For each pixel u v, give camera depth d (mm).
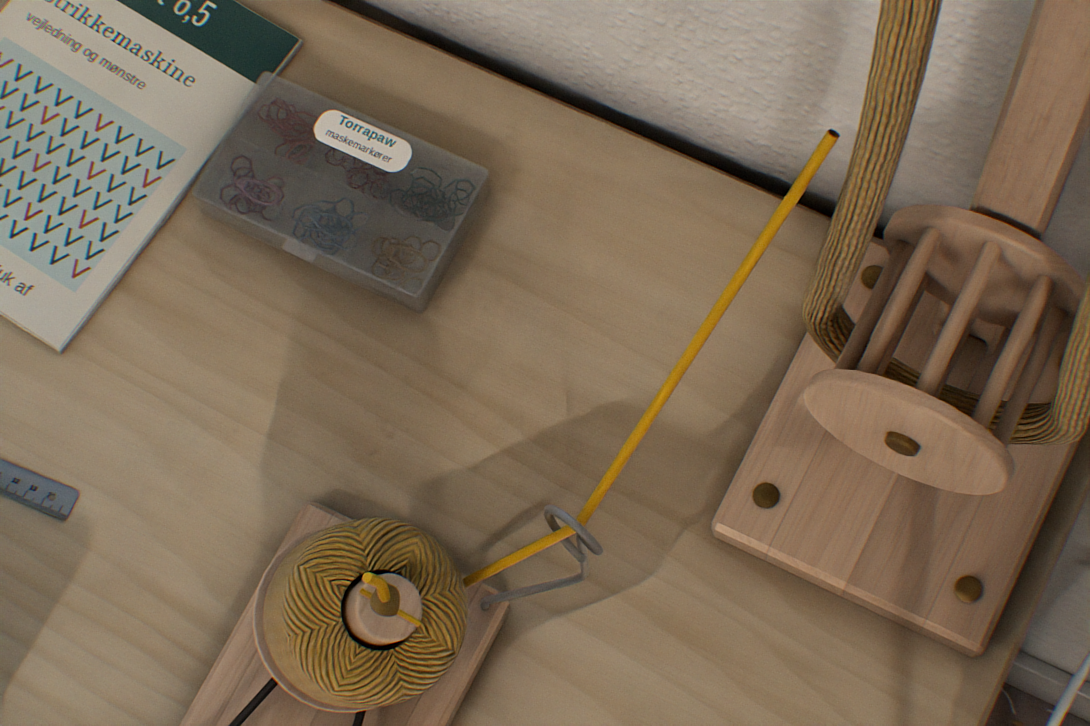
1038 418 975
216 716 1053
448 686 1051
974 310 1005
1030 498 1063
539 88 1204
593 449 1105
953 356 998
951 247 961
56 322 1138
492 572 975
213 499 1108
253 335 1136
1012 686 1792
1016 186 909
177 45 1188
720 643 1069
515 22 1143
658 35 1078
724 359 1117
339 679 947
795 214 1141
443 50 1188
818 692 1058
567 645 1073
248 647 1063
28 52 1192
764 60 1049
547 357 1123
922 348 1092
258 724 1050
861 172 823
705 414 1108
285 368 1129
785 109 1084
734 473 1097
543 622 1077
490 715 1063
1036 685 1755
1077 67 804
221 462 1114
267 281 1145
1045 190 900
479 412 1115
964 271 977
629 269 1136
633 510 1093
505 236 1146
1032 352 959
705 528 1088
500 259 1142
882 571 1056
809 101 1064
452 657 965
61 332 1136
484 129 1167
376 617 938
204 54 1185
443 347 1128
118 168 1166
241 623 1067
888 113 772
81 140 1172
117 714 1074
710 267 1134
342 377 1125
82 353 1138
